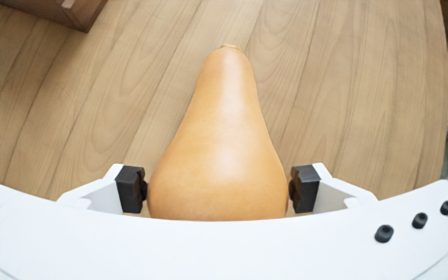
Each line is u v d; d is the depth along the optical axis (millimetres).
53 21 186
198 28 187
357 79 178
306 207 100
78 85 172
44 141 158
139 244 55
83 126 163
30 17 191
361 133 165
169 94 171
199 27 187
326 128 166
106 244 54
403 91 175
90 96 170
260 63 179
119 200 102
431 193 58
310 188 98
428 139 162
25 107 165
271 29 188
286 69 179
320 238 54
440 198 53
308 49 184
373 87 176
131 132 163
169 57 180
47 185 148
